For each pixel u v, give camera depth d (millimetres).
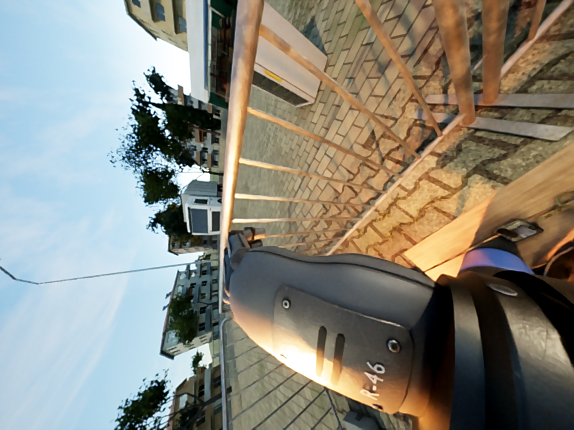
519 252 231
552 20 350
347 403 1098
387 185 880
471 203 566
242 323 56
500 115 499
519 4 455
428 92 687
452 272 305
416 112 729
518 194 232
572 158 192
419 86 720
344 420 1000
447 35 279
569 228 194
